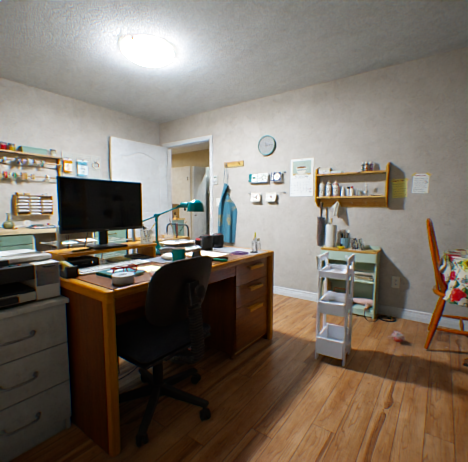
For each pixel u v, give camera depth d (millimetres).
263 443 1320
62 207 1586
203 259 1387
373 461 1228
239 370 1917
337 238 3145
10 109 3080
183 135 4372
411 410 1538
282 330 2547
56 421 1337
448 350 2186
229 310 2002
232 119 3831
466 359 1973
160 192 4562
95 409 1292
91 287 1239
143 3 1903
